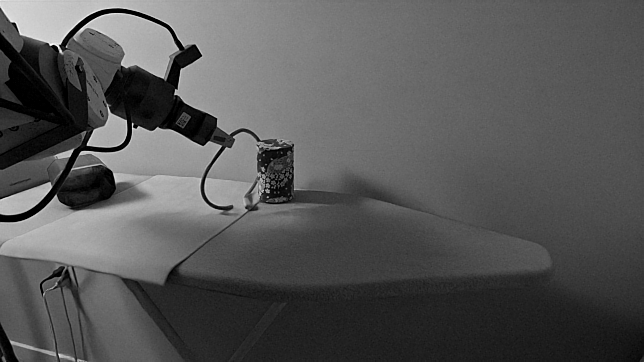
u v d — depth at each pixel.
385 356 1.031
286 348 1.128
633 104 0.699
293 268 0.596
